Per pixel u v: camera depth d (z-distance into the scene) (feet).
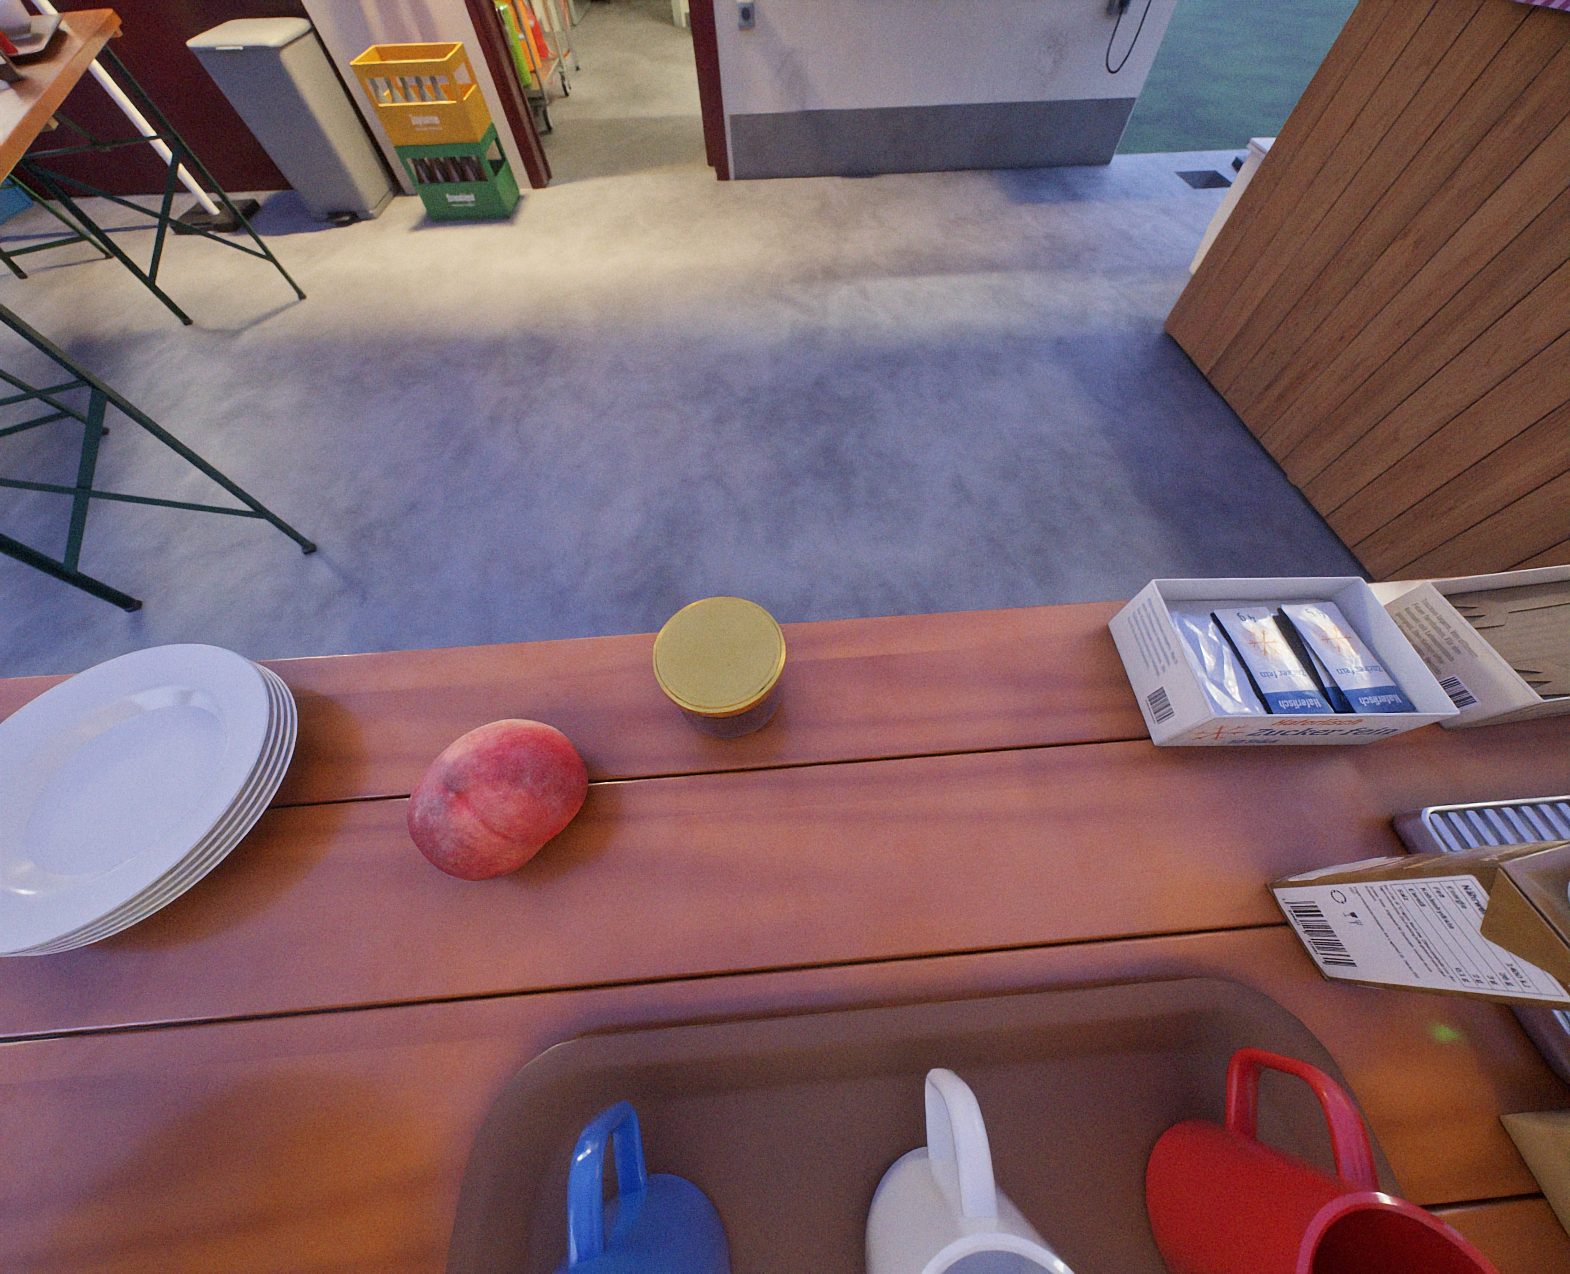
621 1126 0.758
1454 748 1.153
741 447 5.472
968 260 7.575
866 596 4.448
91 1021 0.920
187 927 0.995
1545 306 3.338
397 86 7.723
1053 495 5.056
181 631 4.332
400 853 1.061
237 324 6.858
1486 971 0.703
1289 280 4.921
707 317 6.829
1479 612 1.202
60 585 4.600
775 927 0.985
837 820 1.086
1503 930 0.676
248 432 5.686
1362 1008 0.911
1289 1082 0.834
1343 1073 0.866
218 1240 0.778
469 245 7.993
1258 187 5.157
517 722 0.987
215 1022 0.924
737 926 0.987
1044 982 0.936
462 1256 0.728
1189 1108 0.837
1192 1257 0.675
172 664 1.148
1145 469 5.234
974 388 5.966
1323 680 1.105
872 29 7.784
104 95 8.067
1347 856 1.040
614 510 5.011
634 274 7.459
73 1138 0.840
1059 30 7.941
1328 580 1.168
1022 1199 0.786
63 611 4.452
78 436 5.680
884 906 1.002
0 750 1.048
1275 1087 0.841
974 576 4.548
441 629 4.316
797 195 8.849
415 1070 0.880
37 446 5.598
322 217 8.435
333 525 4.946
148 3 7.322
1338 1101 0.650
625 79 12.527
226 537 4.879
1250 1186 0.645
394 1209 0.794
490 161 8.545
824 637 1.320
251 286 7.390
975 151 9.105
